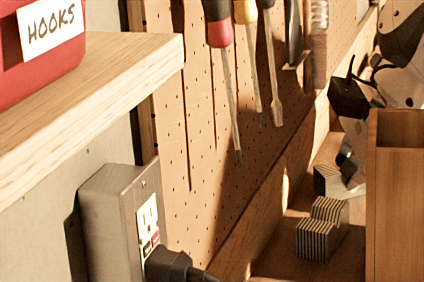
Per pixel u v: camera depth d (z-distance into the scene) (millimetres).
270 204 1028
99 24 588
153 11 626
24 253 508
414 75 965
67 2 332
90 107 327
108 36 430
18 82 317
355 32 1575
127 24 633
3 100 308
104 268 580
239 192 878
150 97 637
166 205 675
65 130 309
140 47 400
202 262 773
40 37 313
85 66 375
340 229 1003
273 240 1034
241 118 869
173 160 685
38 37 312
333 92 1085
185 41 696
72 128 314
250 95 897
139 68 371
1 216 481
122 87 355
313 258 973
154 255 581
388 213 863
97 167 598
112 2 606
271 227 1040
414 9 908
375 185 856
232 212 857
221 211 821
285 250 1006
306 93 1052
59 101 325
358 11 1735
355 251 987
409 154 832
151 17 623
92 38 429
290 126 1092
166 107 663
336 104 1064
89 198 563
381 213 865
